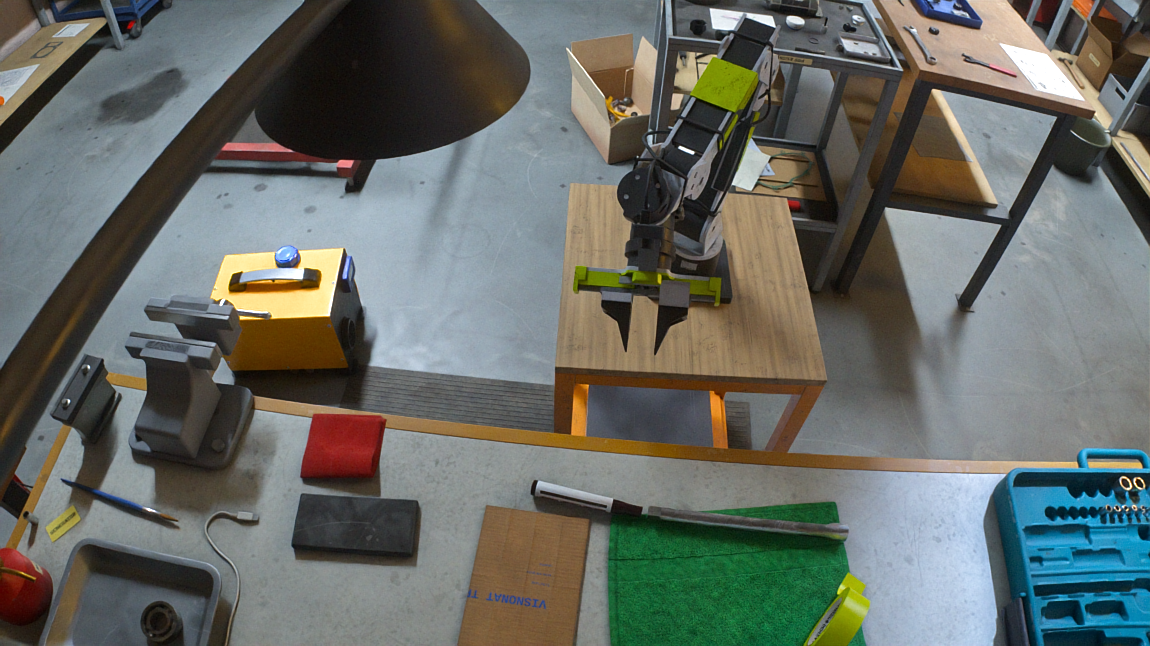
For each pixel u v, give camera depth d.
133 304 2.196
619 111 2.917
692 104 0.920
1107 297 2.307
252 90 0.203
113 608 0.706
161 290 2.240
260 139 2.802
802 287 1.193
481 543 0.798
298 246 2.384
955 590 0.749
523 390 2.011
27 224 2.476
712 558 0.788
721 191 1.047
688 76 2.373
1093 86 3.096
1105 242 2.527
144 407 0.820
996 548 0.782
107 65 3.350
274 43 0.219
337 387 2.005
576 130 2.843
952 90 1.642
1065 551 0.740
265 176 2.641
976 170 2.051
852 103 2.260
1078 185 2.788
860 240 2.088
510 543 0.799
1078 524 0.763
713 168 1.046
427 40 0.303
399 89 0.302
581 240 1.257
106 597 0.714
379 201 2.540
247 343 1.887
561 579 0.771
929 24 1.774
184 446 0.816
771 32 0.931
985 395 2.009
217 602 0.707
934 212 1.957
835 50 1.686
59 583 0.719
